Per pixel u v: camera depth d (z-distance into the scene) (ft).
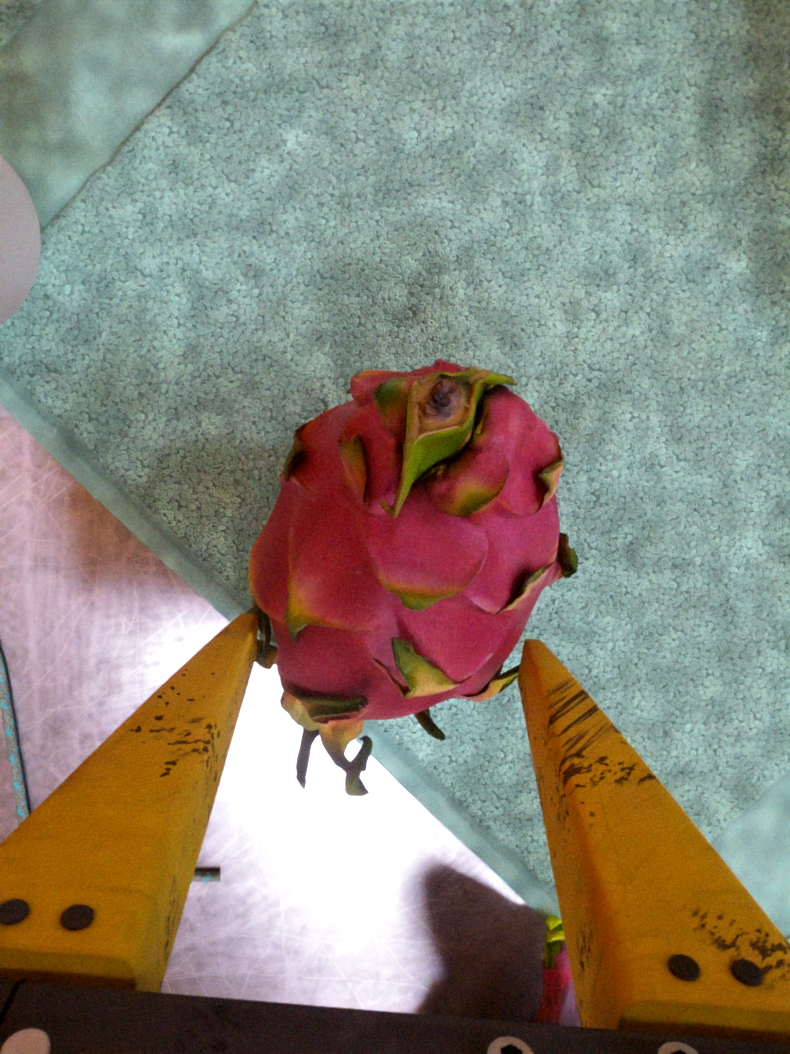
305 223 0.859
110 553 0.902
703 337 0.883
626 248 0.871
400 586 0.610
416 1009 0.965
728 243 0.874
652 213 0.869
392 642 0.631
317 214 0.859
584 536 0.901
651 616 0.913
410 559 0.612
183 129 0.847
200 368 0.871
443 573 0.612
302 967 0.956
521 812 0.931
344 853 0.944
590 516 0.900
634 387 0.886
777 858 0.945
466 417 0.547
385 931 0.954
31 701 0.916
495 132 0.856
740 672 0.922
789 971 0.436
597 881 0.487
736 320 0.882
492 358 0.878
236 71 0.843
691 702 0.924
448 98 0.851
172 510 0.884
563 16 0.847
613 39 0.850
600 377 0.884
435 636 0.653
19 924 0.419
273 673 0.921
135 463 0.878
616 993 0.428
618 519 0.901
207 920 0.947
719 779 0.934
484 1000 0.966
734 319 0.882
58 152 0.846
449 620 0.647
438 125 0.854
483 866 0.950
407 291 0.869
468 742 0.921
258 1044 0.365
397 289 0.869
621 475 0.896
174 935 0.502
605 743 0.614
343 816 0.939
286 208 0.857
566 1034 0.383
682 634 0.916
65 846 0.469
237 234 0.858
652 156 0.863
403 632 0.648
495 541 0.613
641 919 0.458
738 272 0.877
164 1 0.834
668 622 0.914
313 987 0.958
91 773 0.529
